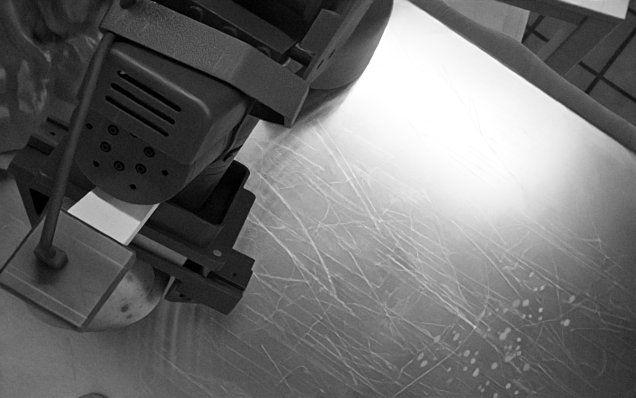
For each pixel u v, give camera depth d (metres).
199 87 0.377
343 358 0.701
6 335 0.687
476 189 0.737
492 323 0.715
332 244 0.719
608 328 0.721
